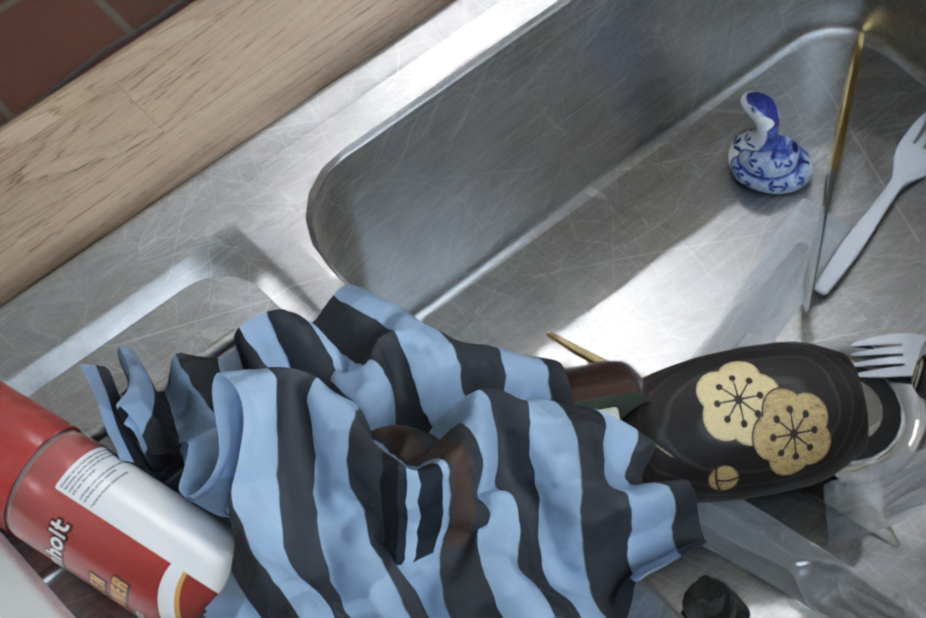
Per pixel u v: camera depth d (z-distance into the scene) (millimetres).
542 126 1317
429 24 1242
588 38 1291
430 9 1252
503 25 1243
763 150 1380
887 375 1321
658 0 1316
